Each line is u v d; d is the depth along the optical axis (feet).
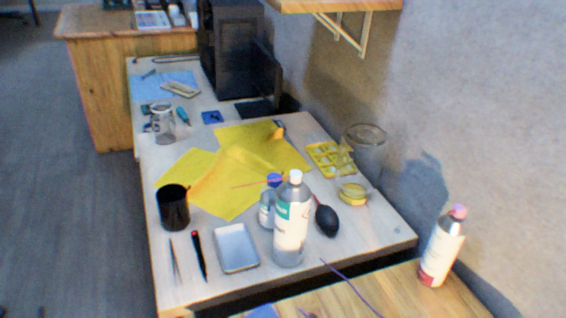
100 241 5.638
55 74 10.396
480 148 2.188
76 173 6.917
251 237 2.639
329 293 2.314
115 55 6.544
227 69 5.004
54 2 15.263
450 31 2.254
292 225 2.259
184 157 3.435
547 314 1.951
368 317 2.195
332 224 2.658
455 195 2.436
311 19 3.964
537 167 1.876
